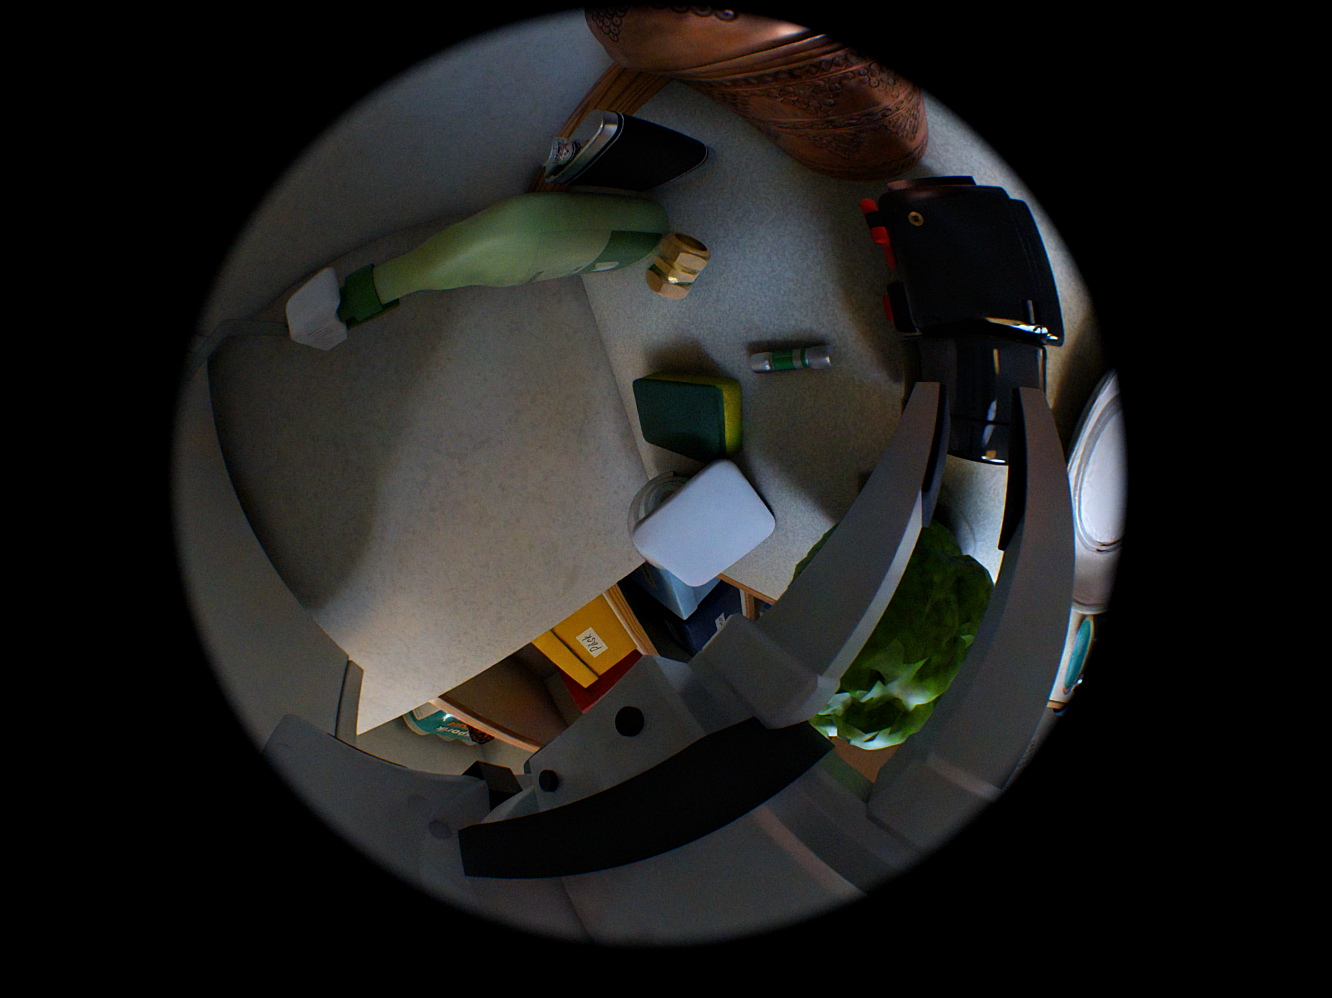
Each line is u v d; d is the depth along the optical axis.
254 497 0.070
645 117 0.081
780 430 0.178
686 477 0.248
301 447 0.113
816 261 0.098
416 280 0.094
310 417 0.117
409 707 0.187
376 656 0.168
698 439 0.205
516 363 0.241
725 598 0.688
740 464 0.225
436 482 0.213
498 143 0.081
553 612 0.314
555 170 0.083
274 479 0.091
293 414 0.101
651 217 0.132
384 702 0.163
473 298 0.196
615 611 0.445
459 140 0.058
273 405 0.081
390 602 0.187
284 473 0.101
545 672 0.802
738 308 0.153
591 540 0.332
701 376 0.201
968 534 0.085
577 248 0.126
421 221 0.128
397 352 0.165
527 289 0.226
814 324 0.121
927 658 0.051
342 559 0.151
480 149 0.079
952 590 0.060
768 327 0.145
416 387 0.185
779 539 0.228
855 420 0.130
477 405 0.226
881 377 0.106
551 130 0.088
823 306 0.111
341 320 0.073
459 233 0.085
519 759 0.486
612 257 0.154
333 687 0.075
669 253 0.132
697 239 0.137
